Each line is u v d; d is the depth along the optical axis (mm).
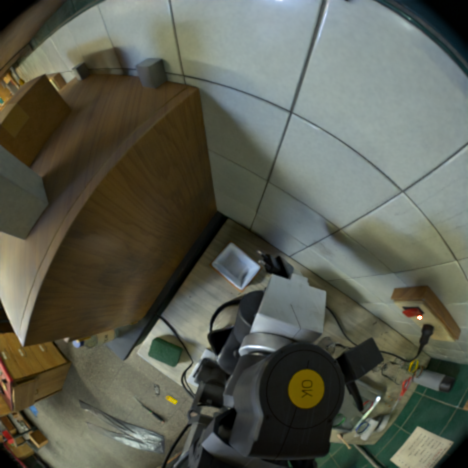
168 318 543
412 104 72
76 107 203
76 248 174
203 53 141
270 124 198
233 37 110
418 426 217
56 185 165
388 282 311
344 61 83
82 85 225
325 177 219
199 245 597
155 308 550
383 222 205
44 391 790
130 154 179
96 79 225
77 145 178
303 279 189
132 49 157
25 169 131
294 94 143
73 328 221
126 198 216
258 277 573
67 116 199
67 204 158
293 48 97
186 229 472
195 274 576
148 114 184
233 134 253
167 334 531
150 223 303
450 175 83
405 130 95
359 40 58
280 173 272
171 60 165
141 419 1095
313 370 85
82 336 258
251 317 175
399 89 71
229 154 306
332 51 81
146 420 1096
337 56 83
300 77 123
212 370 476
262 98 170
